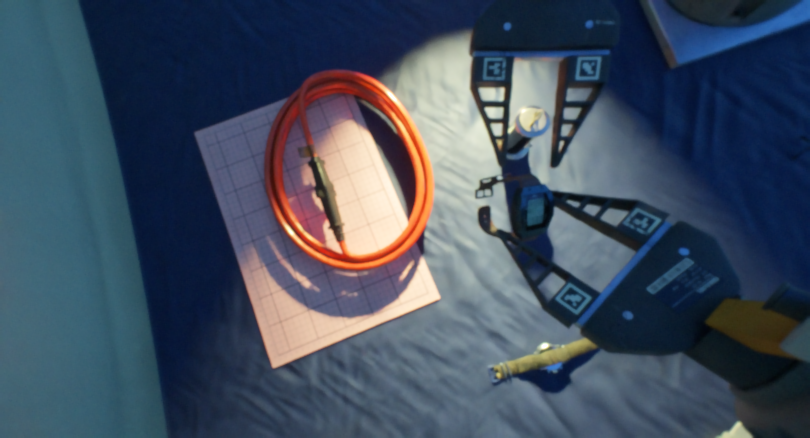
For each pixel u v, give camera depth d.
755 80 0.616
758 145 0.598
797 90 0.611
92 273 0.609
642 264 0.258
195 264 0.588
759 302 0.212
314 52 0.648
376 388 0.548
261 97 0.636
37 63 0.659
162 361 0.563
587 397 0.539
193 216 0.602
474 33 0.290
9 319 0.479
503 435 0.533
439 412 0.540
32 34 0.675
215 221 0.599
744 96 0.612
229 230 0.594
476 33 0.287
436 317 0.563
